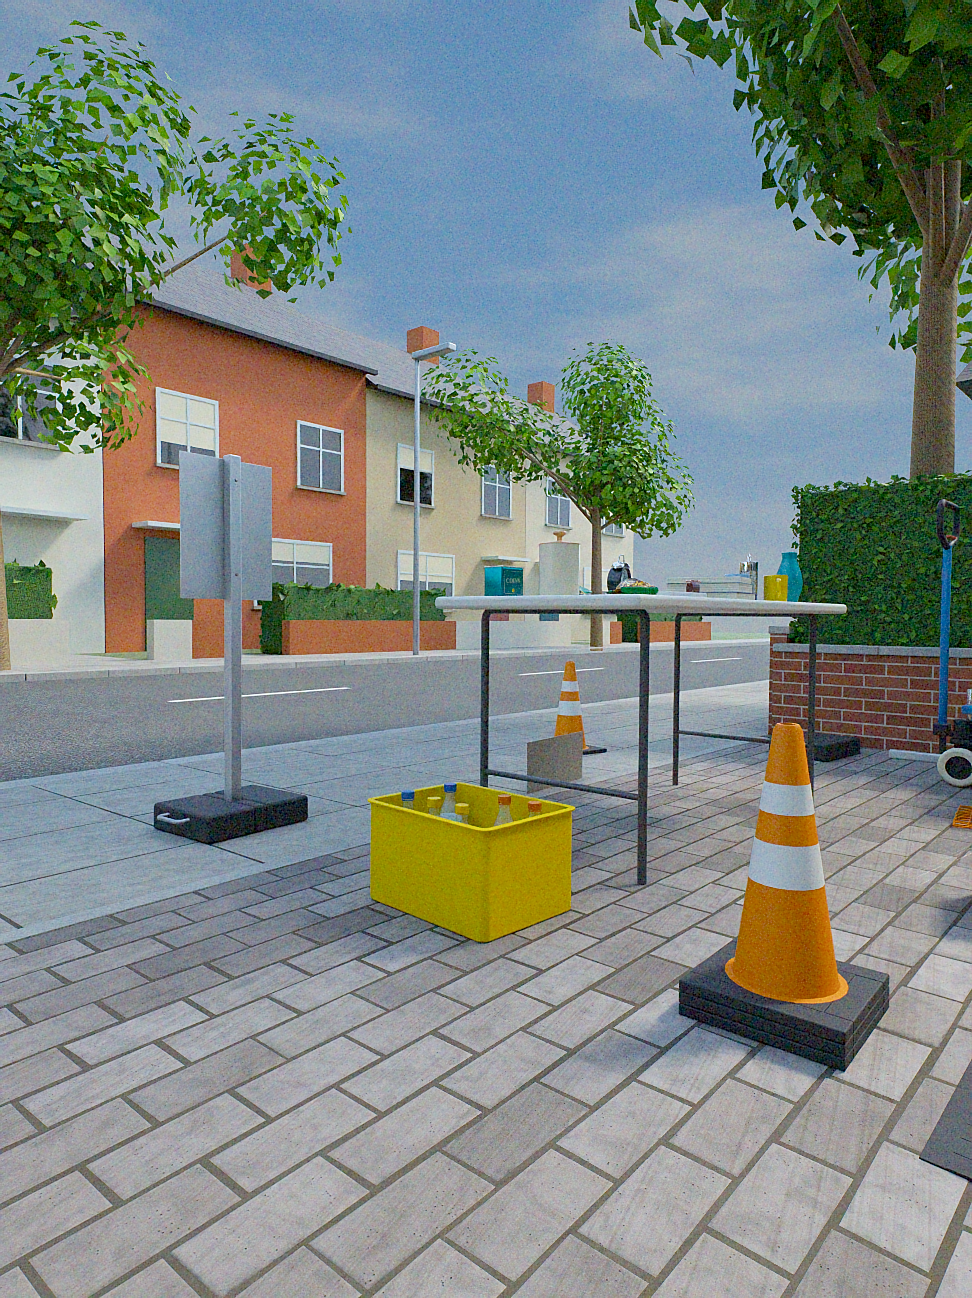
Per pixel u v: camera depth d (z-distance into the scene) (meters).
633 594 1.961
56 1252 0.911
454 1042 1.334
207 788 3.247
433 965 1.620
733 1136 1.105
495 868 1.735
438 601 2.371
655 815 2.861
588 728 5.081
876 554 4.523
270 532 2.800
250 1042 1.328
